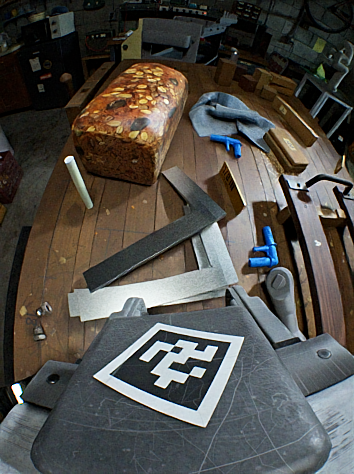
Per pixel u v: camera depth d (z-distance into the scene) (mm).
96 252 247
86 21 1065
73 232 252
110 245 254
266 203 324
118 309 207
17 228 1078
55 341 192
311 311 257
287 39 1287
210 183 321
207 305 242
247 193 326
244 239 288
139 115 203
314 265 231
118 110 199
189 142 357
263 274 270
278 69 1454
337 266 298
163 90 228
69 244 245
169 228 248
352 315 263
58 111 1633
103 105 202
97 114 196
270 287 238
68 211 263
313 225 258
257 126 416
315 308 216
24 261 222
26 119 1546
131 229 268
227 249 277
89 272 222
